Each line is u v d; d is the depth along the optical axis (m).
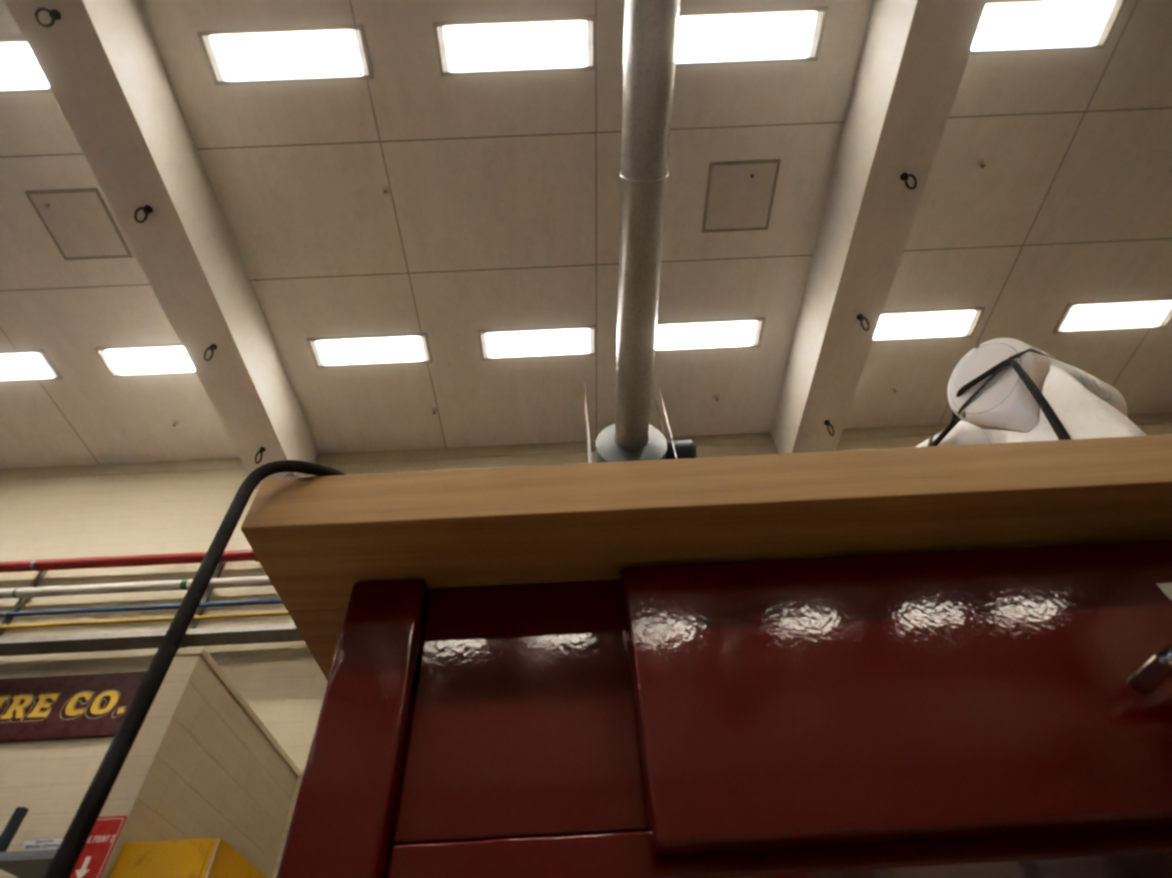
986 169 5.712
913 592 0.352
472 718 0.326
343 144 5.357
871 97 4.927
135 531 6.803
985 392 0.818
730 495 0.354
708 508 0.351
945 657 0.322
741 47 4.995
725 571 0.367
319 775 0.295
